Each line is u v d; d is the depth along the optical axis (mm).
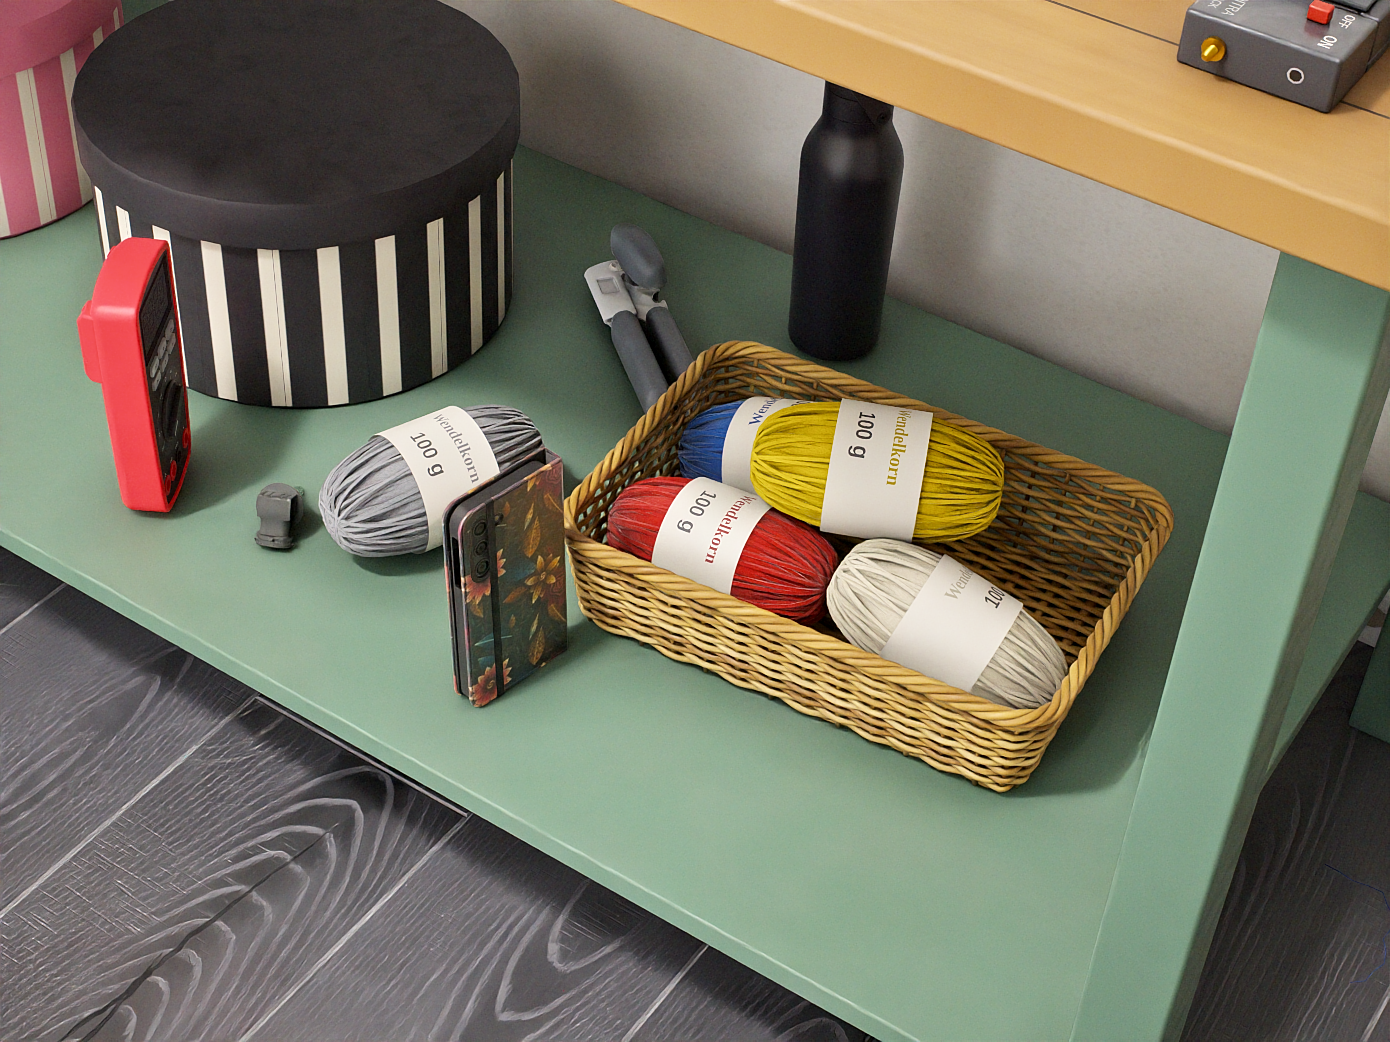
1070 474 1442
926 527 1345
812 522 1362
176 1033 1378
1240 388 1640
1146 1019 1080
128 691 1593
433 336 1576
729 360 1518
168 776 1535
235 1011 1393
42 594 1663
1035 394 1626
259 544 1456
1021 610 1337
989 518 1348
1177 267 1614
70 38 1651
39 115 1666
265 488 1459
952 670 1312
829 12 828
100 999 1394
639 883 1268
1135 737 1373
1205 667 936
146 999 1396
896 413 1349
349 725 1350
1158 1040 1084
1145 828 1009
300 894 1464
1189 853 1001
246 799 1523
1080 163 799
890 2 836
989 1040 1199
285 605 1423
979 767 1315
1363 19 798
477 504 1276
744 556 1361
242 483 1510
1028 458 1452
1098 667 1417
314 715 1366
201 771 1540
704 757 1343
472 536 1282
